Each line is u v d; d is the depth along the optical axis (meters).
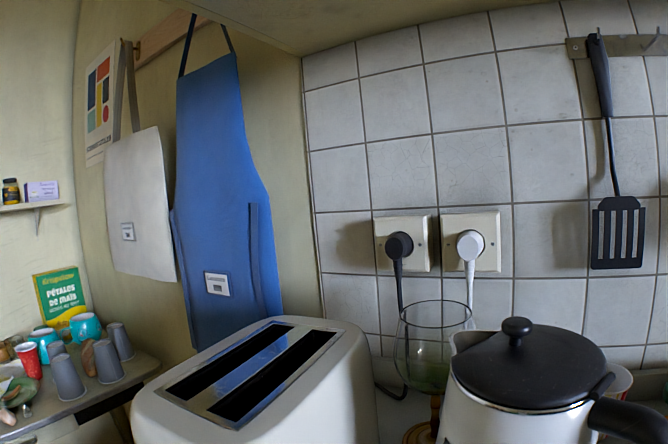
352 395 0.296
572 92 0.366
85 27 1.064
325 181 0.566
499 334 0.245
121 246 0.828
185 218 0.659
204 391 0.246
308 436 0.224
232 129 0.573
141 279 0.937
